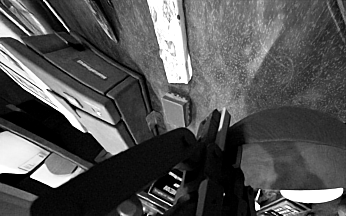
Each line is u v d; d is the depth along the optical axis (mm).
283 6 88
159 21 109
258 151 160
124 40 142
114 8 124
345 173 102
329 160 114
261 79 138
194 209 50
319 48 98
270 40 104
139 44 140
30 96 329
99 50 164
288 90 138
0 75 296
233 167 81
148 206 407
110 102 152
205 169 54
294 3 86
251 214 91
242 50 118
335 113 137
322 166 127
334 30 89
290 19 91
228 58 129
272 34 100
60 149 296
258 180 210
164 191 330
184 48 126
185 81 161
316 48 98
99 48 162
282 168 176
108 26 131
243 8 94
